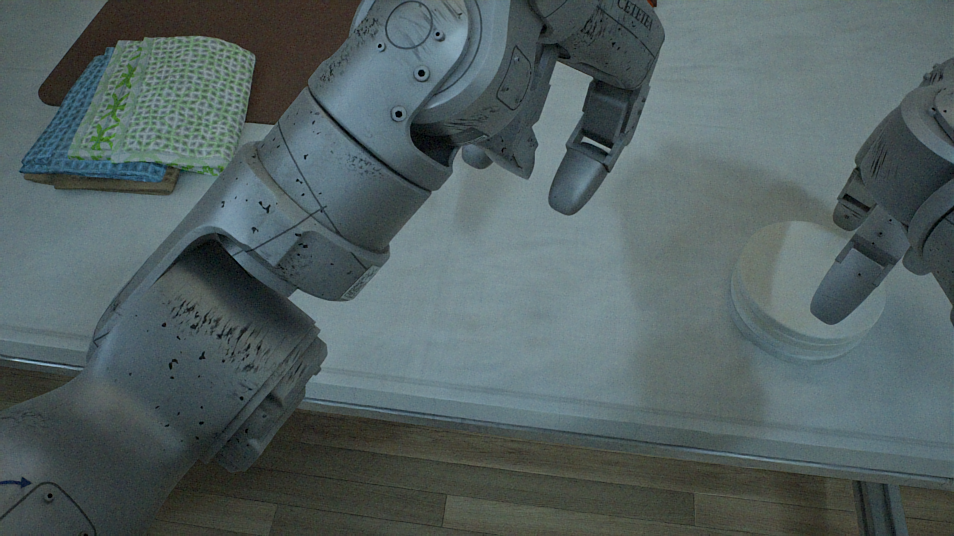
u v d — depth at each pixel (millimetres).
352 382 491
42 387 1374
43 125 654
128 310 226
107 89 633
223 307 237
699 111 651
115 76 642
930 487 514
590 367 495
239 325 237
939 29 723
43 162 607
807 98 661
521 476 1258
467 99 224
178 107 615
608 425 480
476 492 1242
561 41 289
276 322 247
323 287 241
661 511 1217
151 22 742
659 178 602
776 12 743
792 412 473
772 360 496
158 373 228
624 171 607
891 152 294
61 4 773
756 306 481
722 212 578
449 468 1269
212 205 233
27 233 576
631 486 1244
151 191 598
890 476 508
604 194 592
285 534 1202
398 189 235
